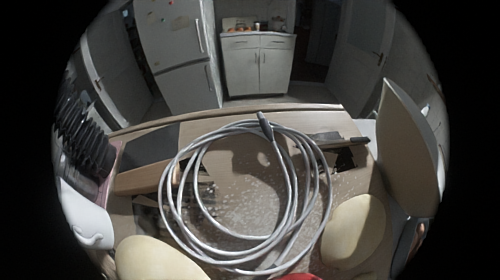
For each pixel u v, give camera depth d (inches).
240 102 61.49
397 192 2.32
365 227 2.49
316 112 6.72
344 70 50.98
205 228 3.45
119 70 32.09
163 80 34.91
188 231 3.15
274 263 2.54
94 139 2.83
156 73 31.87
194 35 25.07
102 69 19.51
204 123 6.33
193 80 38.14
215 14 34.68
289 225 3.21
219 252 2.83
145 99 60.90
